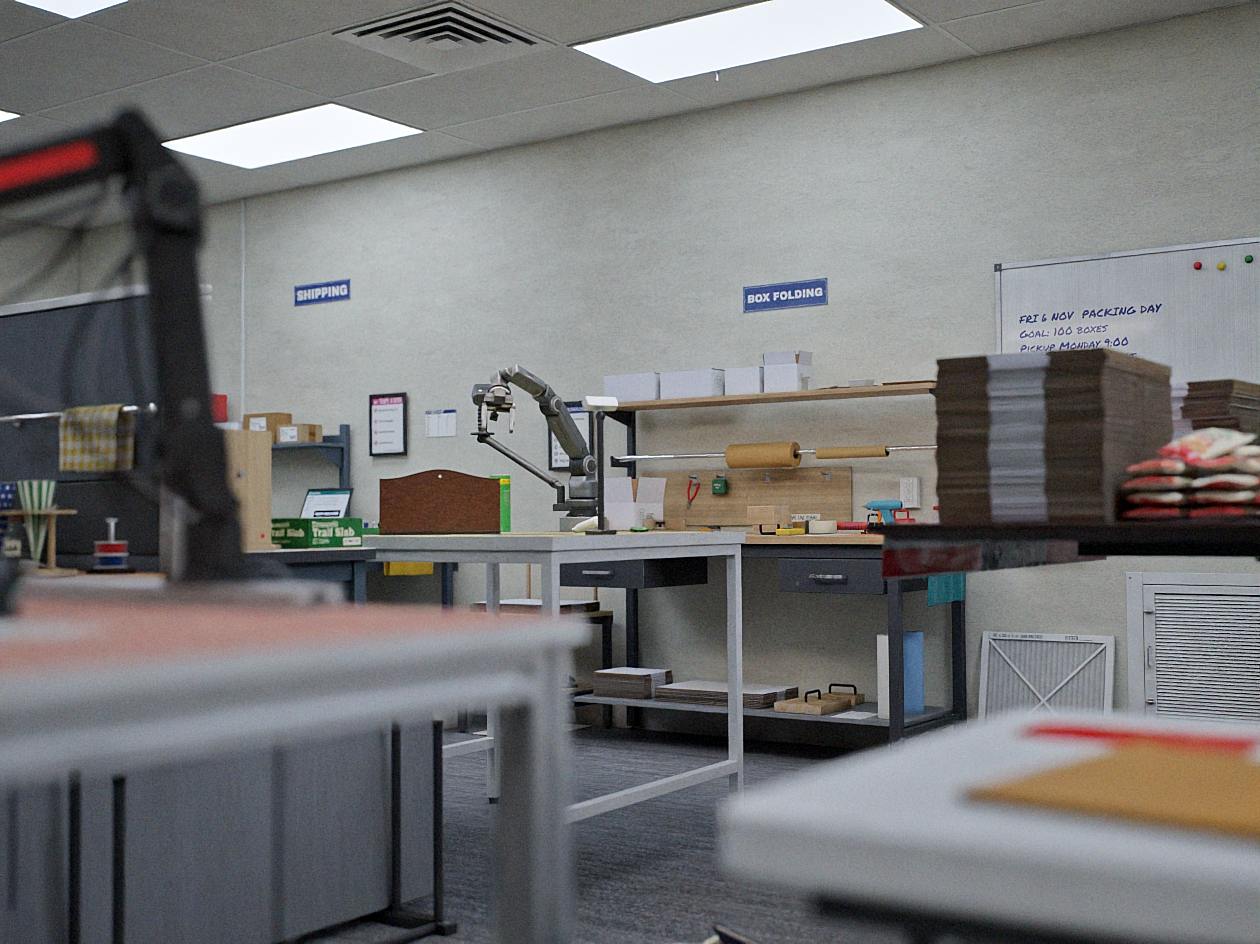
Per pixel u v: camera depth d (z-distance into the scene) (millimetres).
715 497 6270
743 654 6191
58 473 3383
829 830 935
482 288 7062
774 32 5343
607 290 6640
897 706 5111
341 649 1004
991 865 873
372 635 1046
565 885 1210
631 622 6446
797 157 6102
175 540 3142
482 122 6560
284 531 3578
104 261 8749
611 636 6507
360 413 7508
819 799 1011
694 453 6159
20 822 2665
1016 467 2692
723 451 6271
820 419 6012
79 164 1369
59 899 2711
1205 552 2898
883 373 5857
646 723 6457
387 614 1276
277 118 6432
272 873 3123
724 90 6098
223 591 1388
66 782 2749
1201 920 804
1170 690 5192
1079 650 5370
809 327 6051
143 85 5963
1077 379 2632
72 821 2695
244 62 5674
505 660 1156
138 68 5738
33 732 829
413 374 7305
